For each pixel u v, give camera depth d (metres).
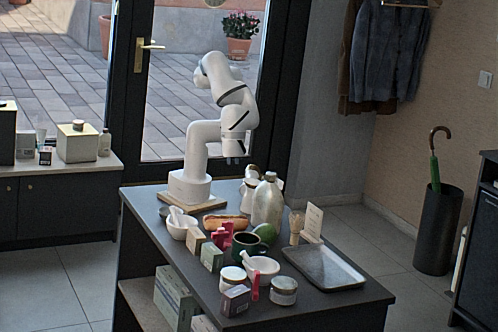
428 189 3.787
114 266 3.529
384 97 4.100
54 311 3.087
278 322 1.805
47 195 3.536
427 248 3.802
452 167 3.970
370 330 1.981
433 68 4.109
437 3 3.952
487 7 3.740
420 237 3.840
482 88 3.771
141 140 4.045
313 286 1.978
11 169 3.427
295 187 4.456
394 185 4.424
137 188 2.519
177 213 2.324
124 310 2.614
